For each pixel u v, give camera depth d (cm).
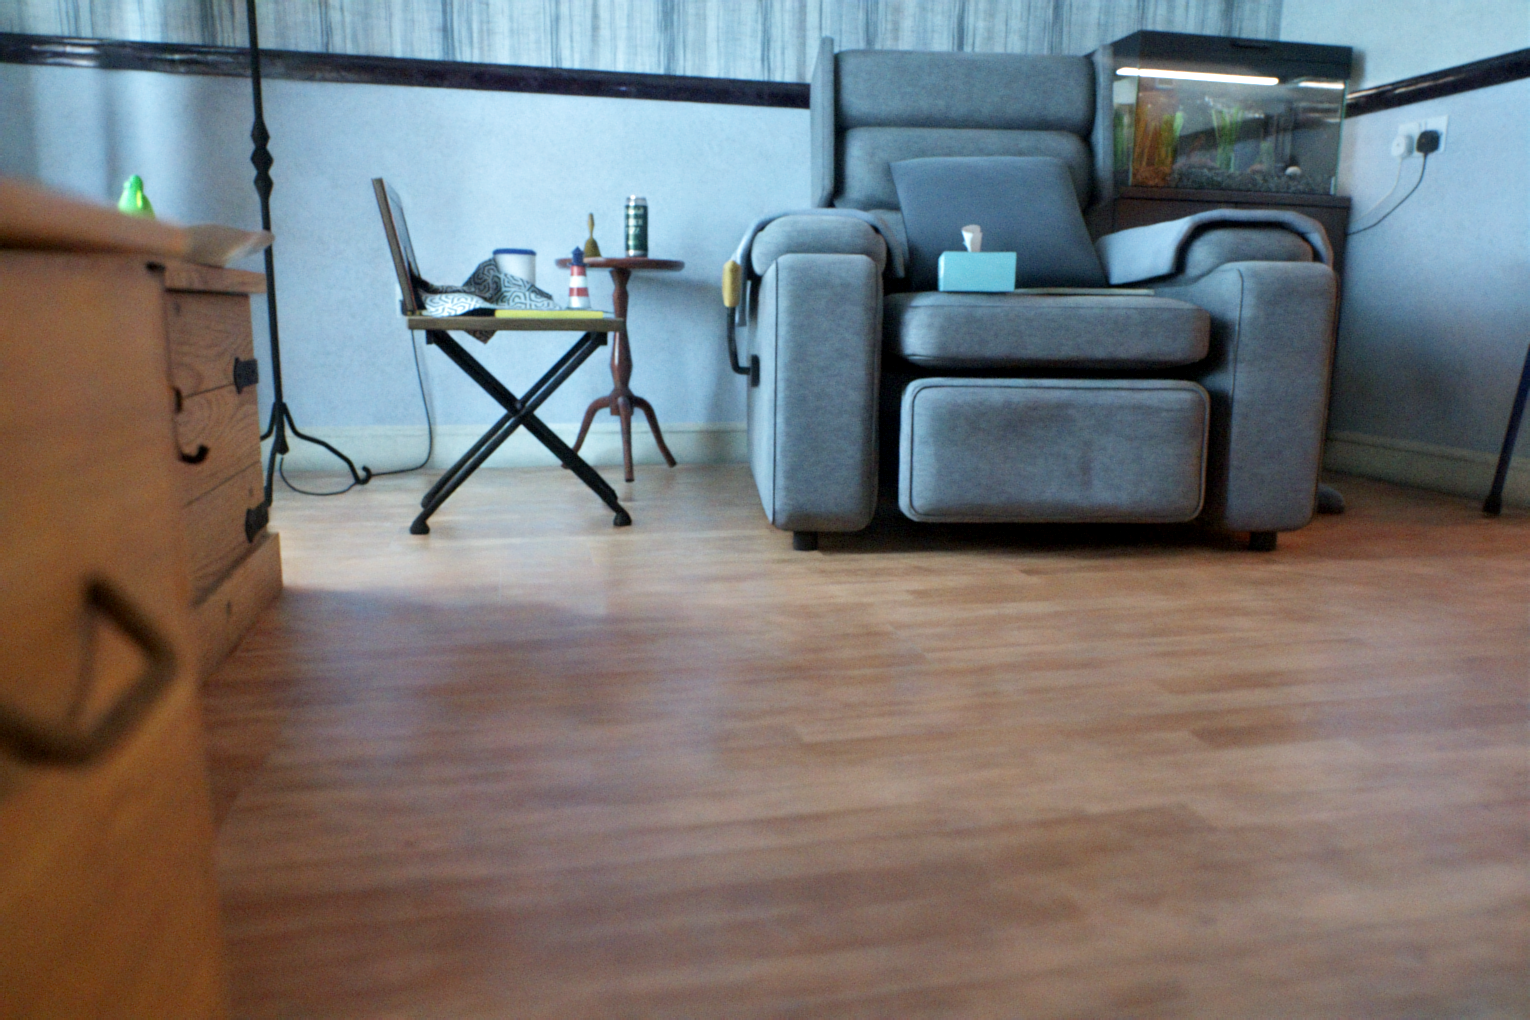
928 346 176.4
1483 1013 64.8
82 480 41.5
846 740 104.8
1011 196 222.4
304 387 267.4
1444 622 148.4
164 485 51.3
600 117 271.8
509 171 269.2
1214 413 186.7
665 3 270.4
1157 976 68.0
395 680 119.9
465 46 261.7
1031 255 215.7
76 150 247.1
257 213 258.0
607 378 284.1
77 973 39.6
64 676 39.3
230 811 88.4
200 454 105.6
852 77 239.8
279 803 90.0
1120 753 102.5
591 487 204.4
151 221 46.8
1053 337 177.0
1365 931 73.3
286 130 256.2
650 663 126.8
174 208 253.8
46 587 38.0
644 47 271.2
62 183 247.6
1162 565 180.0
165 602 50.9
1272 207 278.7
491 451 197.1
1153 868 81.3
